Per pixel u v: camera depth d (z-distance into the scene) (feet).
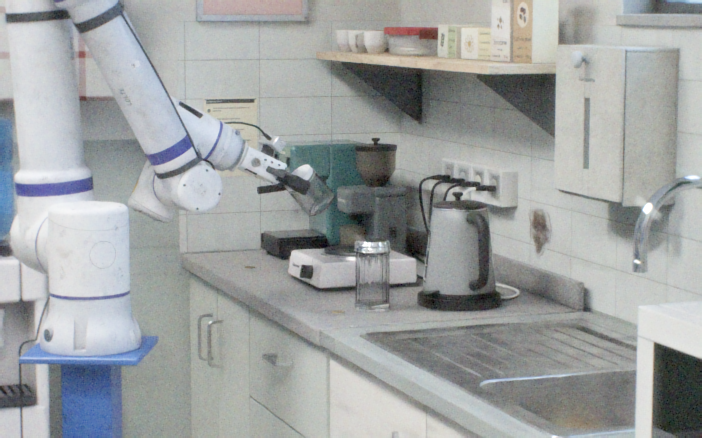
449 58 12.517
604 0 11.311
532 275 12.273
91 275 10.643
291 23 14.412
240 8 14.195
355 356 10.294
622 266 11.239
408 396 9.673
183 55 14.117
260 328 12.400
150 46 14.012
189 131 11.578
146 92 10.885
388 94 14.311
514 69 11.235
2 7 13.203
